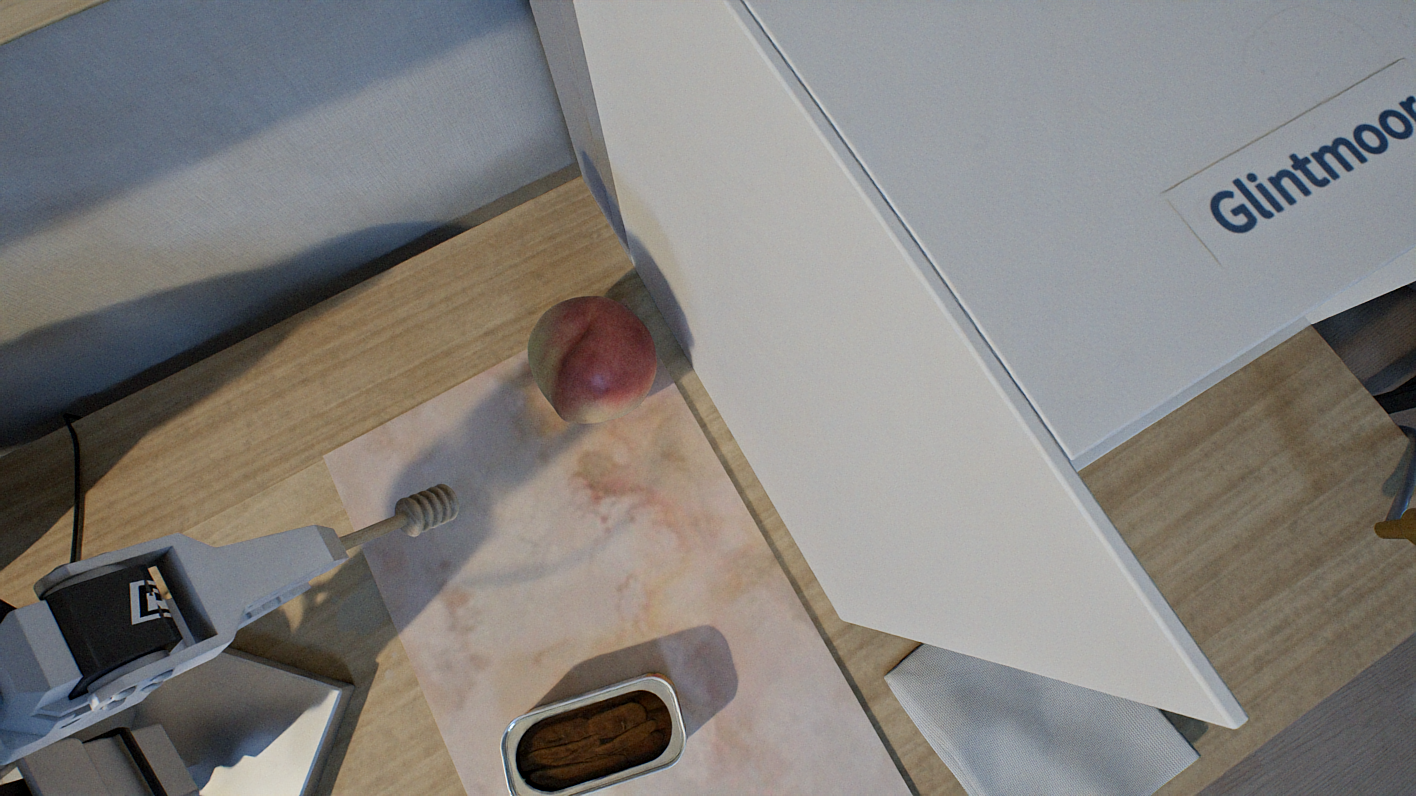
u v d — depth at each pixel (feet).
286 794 1.244
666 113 0.736
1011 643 0.584
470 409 1.492
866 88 0.456
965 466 0.494
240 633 1.372
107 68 1.003
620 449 1.474
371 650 1.368
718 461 1.471
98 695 0.638
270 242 1.461
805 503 1.122
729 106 0.562
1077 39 0.470
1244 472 1.498
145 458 1.462
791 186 0.529
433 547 1.412
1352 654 1.400
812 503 1.069
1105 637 0.429
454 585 1.393
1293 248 0.430
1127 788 1.292
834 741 1.328
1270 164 0.444
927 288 0.419
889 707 1.357
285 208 1.402
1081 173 0.441
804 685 1.354
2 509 1.429
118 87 1.034
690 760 1.314
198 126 1.152
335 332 1.547
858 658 1.381
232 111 1.161
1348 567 1.447
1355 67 0.468
